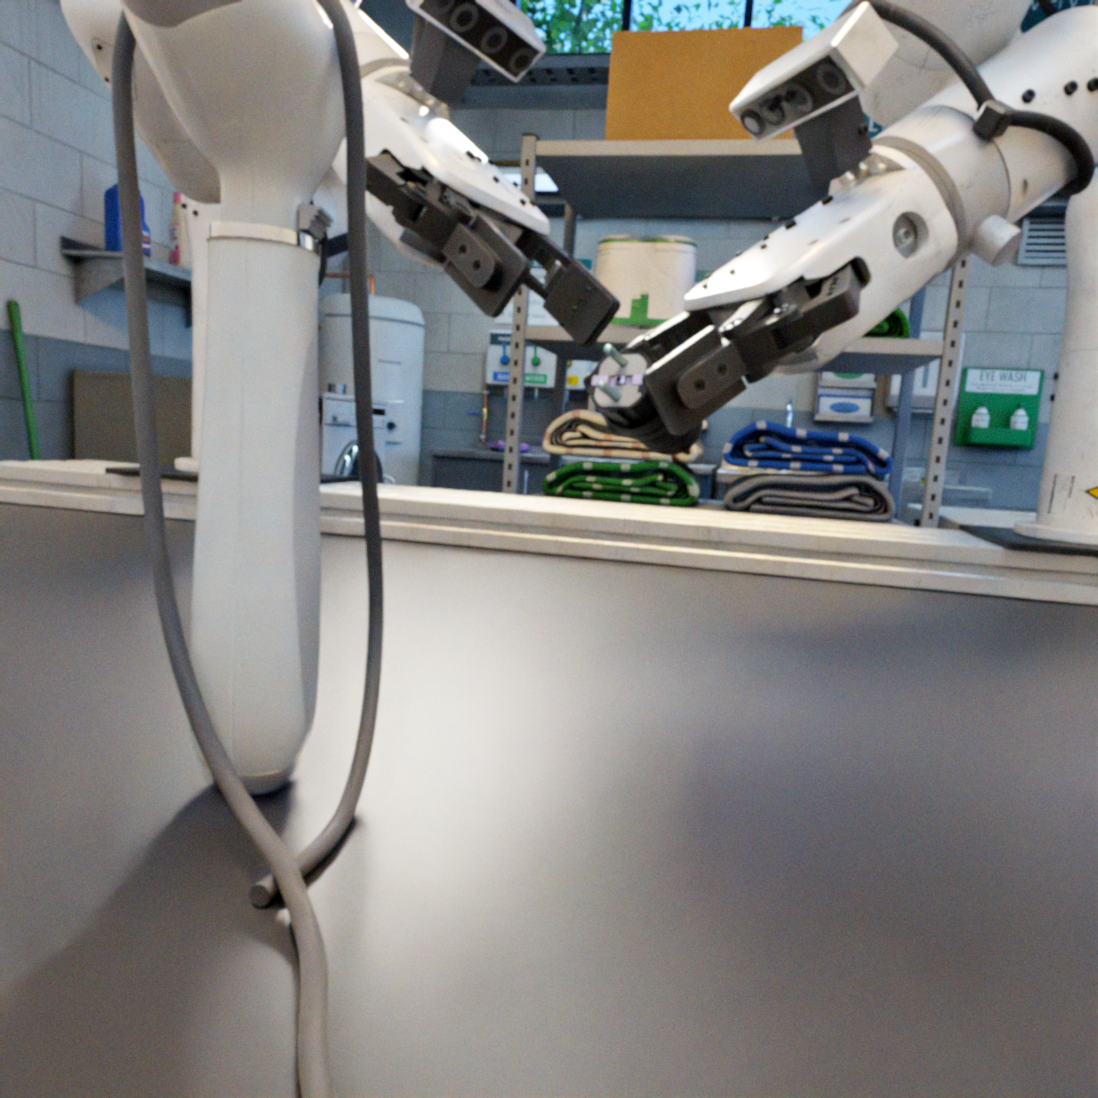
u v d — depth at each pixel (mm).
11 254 2695
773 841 245
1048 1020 176
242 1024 159
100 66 492
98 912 191
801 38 1869
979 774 309
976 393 4184
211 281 232
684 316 463
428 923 193
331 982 172
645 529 776
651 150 1860
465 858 223
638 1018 167
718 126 1920
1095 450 726
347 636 445
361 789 247
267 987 169
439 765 283
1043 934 208
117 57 234
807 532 748
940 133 423
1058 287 4080
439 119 503
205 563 236
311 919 183
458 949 185
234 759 243
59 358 2905
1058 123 419
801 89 412
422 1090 146
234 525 234
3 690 331
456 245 425
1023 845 255
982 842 255
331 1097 137
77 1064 148
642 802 265
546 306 504
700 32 1908
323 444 3471
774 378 4376
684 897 212
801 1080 154
